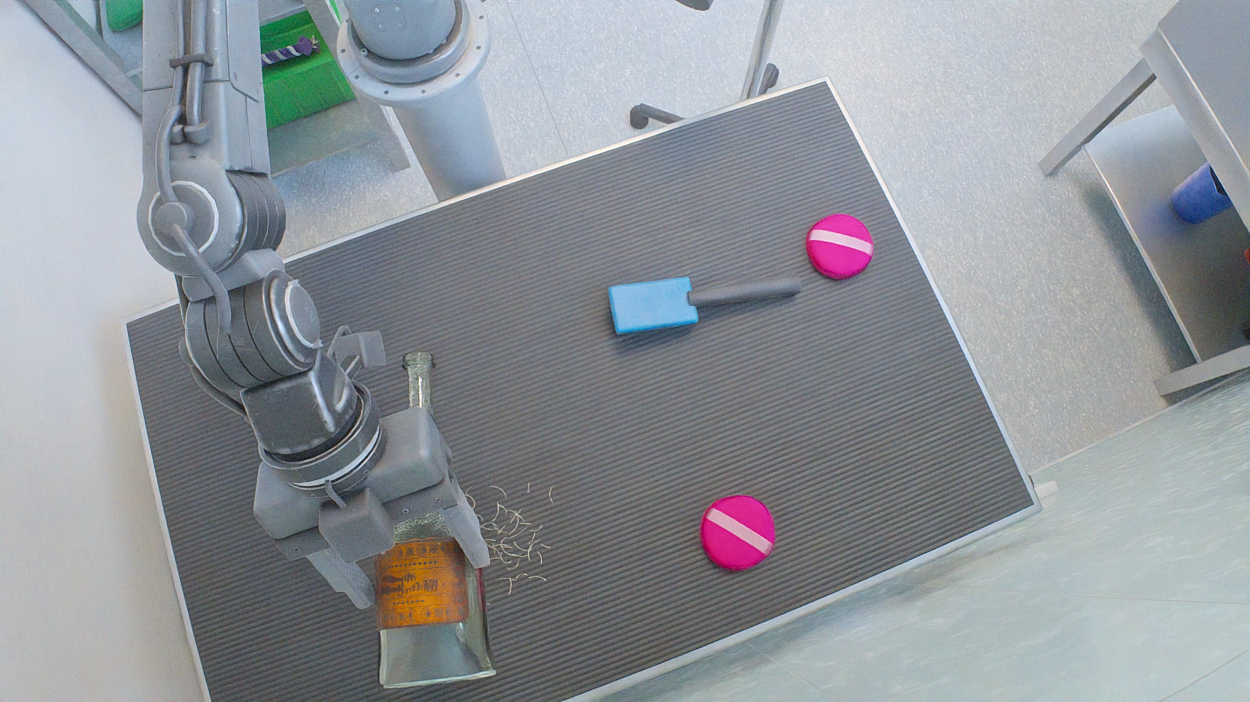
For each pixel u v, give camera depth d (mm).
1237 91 1207
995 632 558
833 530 838
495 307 903
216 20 350
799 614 819
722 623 813
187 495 845
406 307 903
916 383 880
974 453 859
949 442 862
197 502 844
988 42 1935
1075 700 371
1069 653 443
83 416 894
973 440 863
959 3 1967
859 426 867
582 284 911
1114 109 1532
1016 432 1670
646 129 1860
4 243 837
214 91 350
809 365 886
